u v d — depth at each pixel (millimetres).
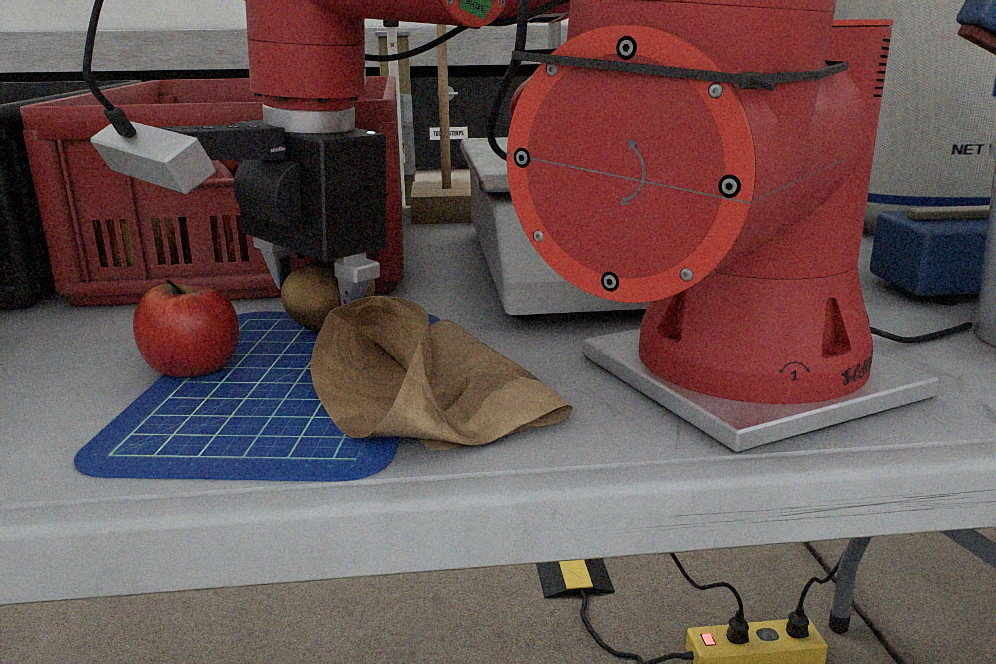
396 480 434
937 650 1339
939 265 676
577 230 366
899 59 841
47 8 3103
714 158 320
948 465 444
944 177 861
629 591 1488
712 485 429
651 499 427
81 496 421
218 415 503
